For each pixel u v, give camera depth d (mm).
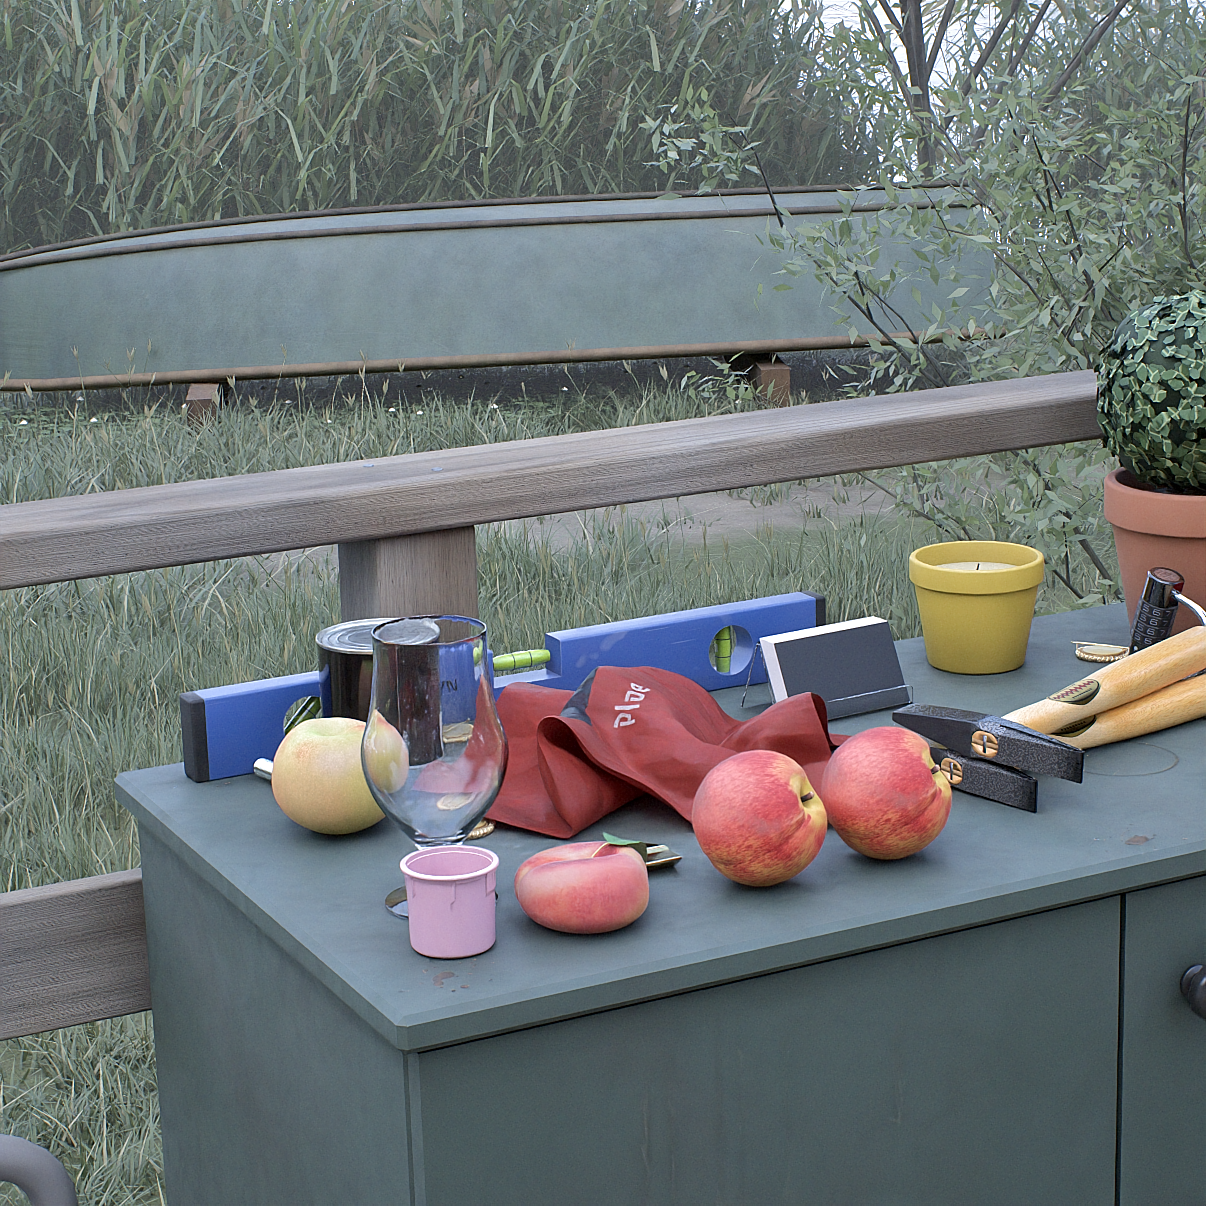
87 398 10155
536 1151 1387
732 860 1462
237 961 1579
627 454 1819
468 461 1809
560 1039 1380
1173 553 1871
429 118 13344
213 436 9533
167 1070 1740
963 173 13431
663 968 1387
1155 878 1522
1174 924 1549
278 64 13661
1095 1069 1544
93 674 6333
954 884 1481
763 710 1804
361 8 13157
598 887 1408
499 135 13419
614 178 13436
